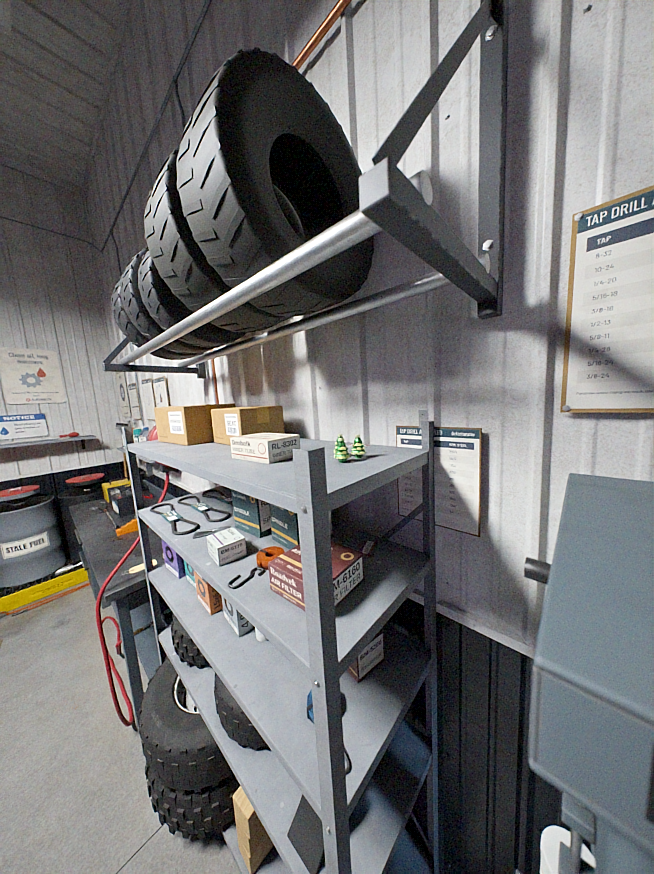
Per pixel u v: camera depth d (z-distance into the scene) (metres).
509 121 0.550
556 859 0.311
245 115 0.433
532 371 0.579
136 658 1.355
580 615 0.200
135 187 1.976
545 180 0.514
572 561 0.262
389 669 0.762
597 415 0.523
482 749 0.775
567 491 0.437
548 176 0.510
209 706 0.990
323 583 0.428
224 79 0.415
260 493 0.501
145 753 0.996
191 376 1.770
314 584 0.424
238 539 0.805
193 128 0.453
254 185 0.449
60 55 1.893
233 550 0.794
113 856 1.022
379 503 0.899
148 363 2.324
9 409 2.714
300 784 0.551
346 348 0.903
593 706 0.154
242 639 0.886
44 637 2.043
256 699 0.704
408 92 0.669
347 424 0.942
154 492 2.622
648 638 0.179
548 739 0.172
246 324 0.767
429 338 0.698
